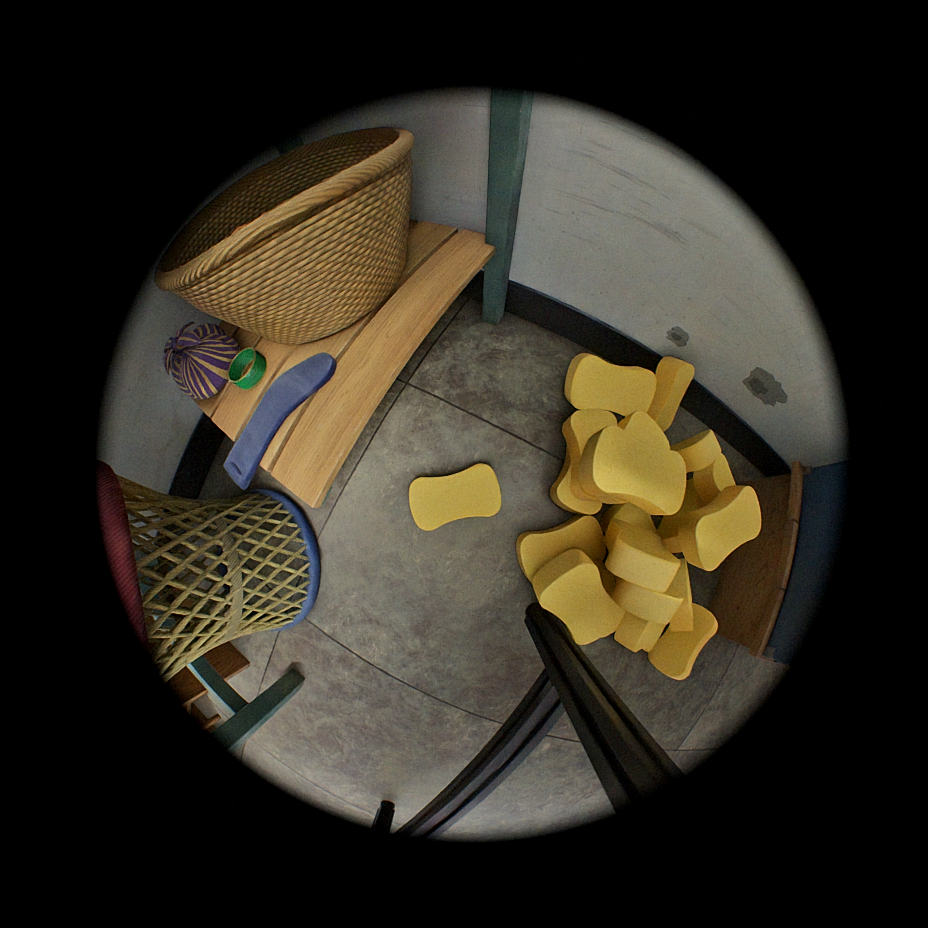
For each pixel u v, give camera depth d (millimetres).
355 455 511
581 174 217
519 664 426
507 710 401
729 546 284
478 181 290
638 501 321
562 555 354
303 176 224
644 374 376
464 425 523
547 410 531
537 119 159
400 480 501
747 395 372
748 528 280
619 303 406
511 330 573
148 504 165
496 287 456
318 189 116
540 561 424
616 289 382
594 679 207
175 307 258
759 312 228
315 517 484
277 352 318
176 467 401
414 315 325
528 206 307
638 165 165
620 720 132
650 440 368
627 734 113
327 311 255
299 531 440
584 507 443
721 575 443
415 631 440
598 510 441
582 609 326
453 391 539
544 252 386
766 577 315
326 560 466
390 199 178
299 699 391
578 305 468
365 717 391
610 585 376
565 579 317
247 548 466
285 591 449
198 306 162
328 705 393
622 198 223
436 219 400
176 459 396
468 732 388
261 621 318
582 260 364
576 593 321
